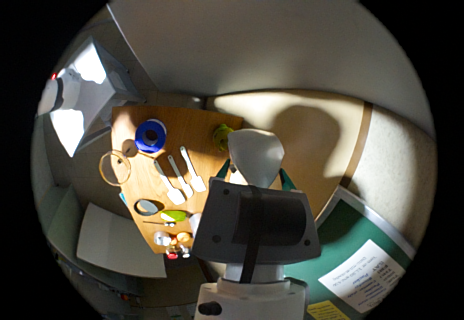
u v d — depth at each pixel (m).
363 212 0.126
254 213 0.071
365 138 0.141
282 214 0.073
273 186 0.389
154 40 0.100
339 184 0.202
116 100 0.437
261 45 0.127
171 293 1.357
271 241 0.068
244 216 0.071
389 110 0.070
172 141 0.409
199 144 0.472
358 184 0.159
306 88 0.246
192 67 0.270
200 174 0.536
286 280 0.054
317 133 0.251
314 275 0.186
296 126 0.305
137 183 0.390
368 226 0.109
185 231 0.657
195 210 0.618
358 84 0.095
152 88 0.747
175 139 0.412
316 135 0.254
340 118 0.190
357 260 0.098
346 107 0.171
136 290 0.783
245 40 0.121
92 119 0.200
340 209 0.182
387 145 0.092
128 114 0.276
